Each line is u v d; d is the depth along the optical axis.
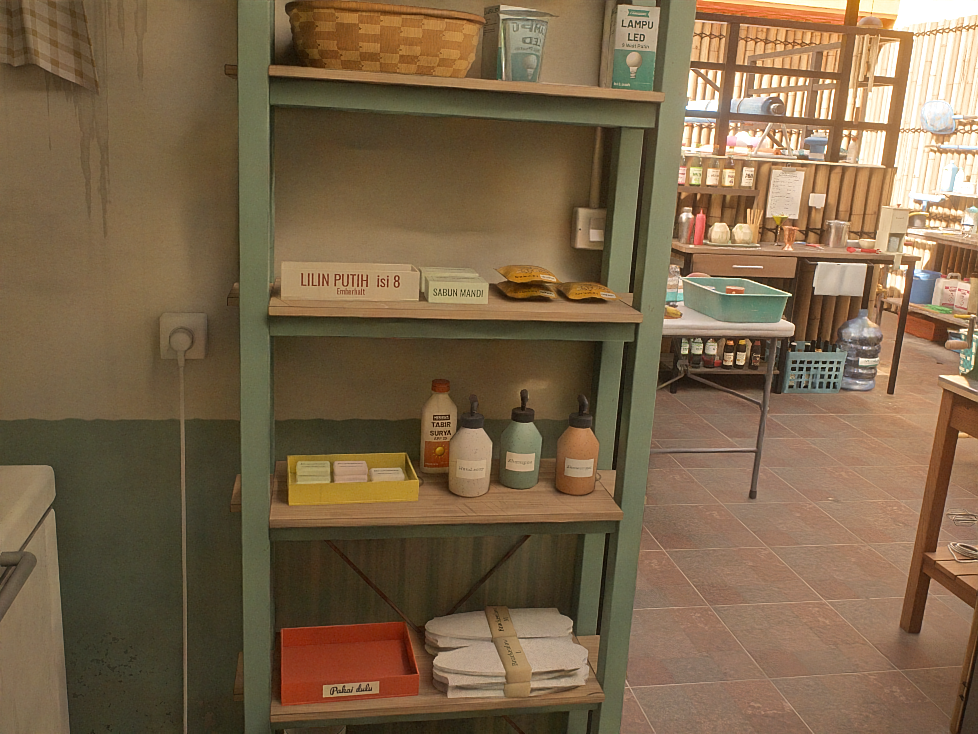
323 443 1.614
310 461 1.512
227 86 1.439
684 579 3.058
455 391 1.634
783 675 2.530
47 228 1.443
